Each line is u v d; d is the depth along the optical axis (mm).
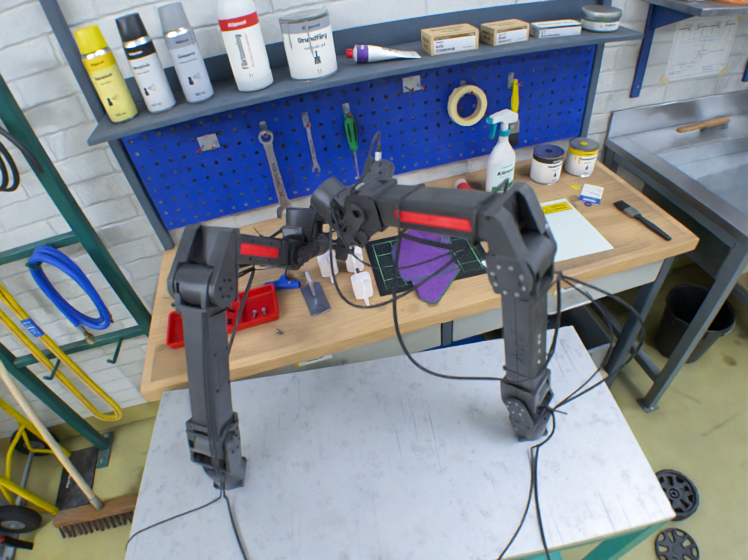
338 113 1135
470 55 945
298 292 1077
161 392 917
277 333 985
